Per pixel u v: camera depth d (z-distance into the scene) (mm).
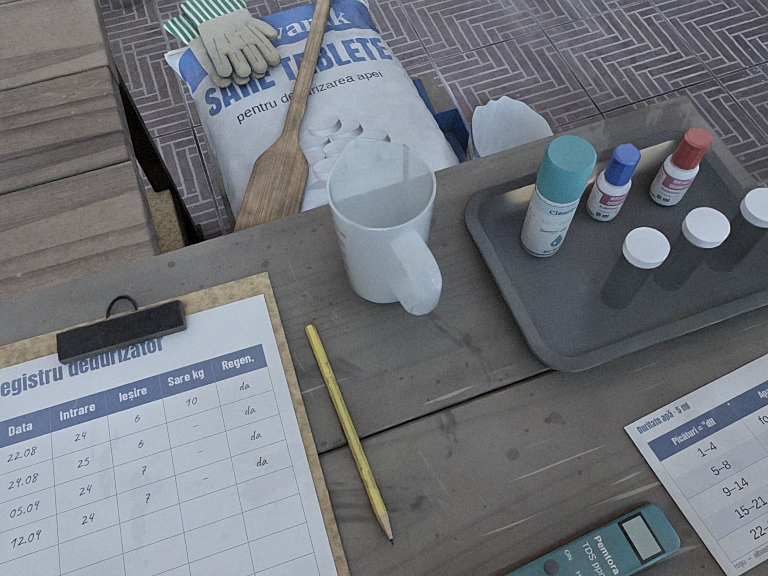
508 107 1107
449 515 420
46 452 440
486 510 421
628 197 536
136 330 472
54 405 456
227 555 407
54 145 654
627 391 458
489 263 487
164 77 1817
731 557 404
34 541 413
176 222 1327
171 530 414
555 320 483
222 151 1115
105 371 467
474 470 433
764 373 461
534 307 489
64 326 490
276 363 468
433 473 433
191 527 415
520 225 525
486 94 1767
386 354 474
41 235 602
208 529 414
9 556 409
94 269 584
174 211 1340
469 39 1870
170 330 474
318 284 504
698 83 1770
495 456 437
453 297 496
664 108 584
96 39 727
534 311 487
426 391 460
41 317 494
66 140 657
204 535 412
